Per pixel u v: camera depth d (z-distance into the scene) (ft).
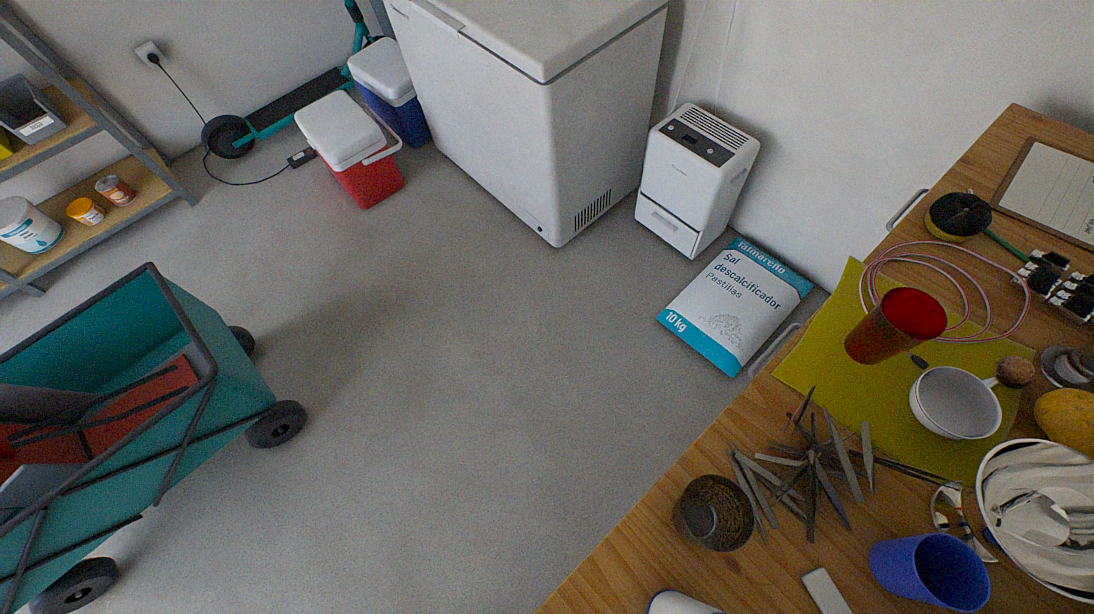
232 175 7.518
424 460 5.072
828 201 4.857
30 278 6.403
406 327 5.894
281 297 6.276
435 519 4.774
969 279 2.454
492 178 6.248
